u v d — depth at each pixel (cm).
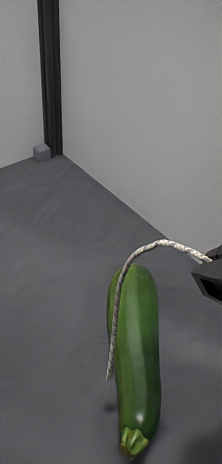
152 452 48.1
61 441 48.7
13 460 47.4
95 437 49.1
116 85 66.3
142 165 68.0
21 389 52.6
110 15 62.4
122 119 67.8
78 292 62.2
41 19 70.9
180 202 64.5
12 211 73.0
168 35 56.1
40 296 61.7
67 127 79.5
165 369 54.6
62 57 73.8
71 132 79.1
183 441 48.9
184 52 55.2
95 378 53.7
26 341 56.9
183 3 52.9
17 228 70.4
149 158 66.3
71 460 47.4
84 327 58.4
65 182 78.1
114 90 67.0
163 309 60.5
